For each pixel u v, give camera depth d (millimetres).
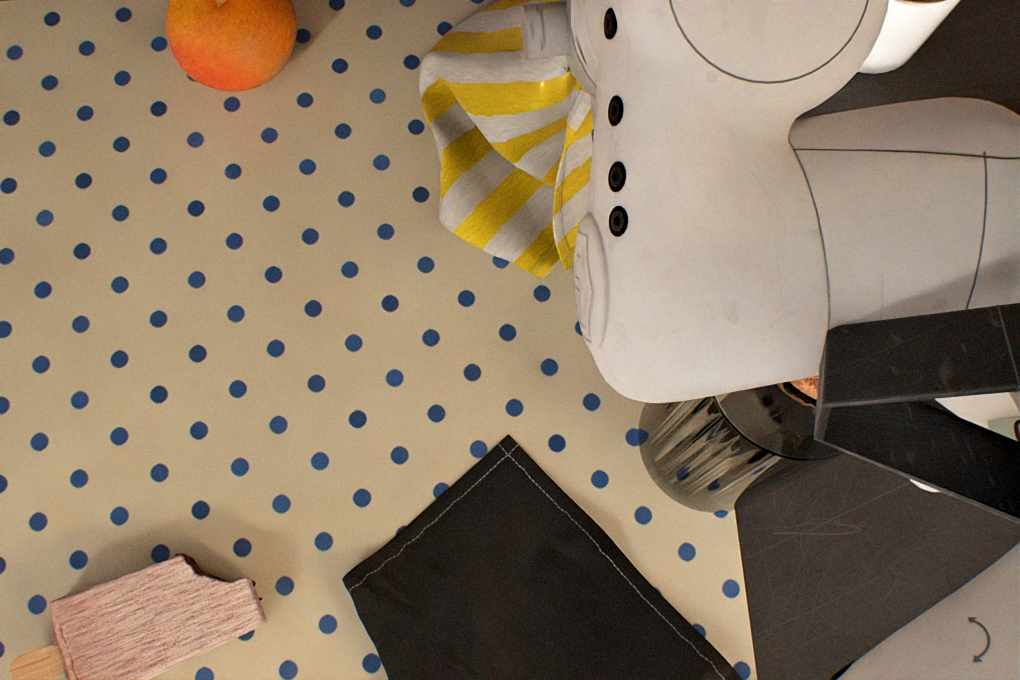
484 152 684
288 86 694
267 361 647
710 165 295
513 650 602
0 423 627
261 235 667
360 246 669
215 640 579
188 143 680
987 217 300
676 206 294
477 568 614
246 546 618
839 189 299
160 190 671
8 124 676
